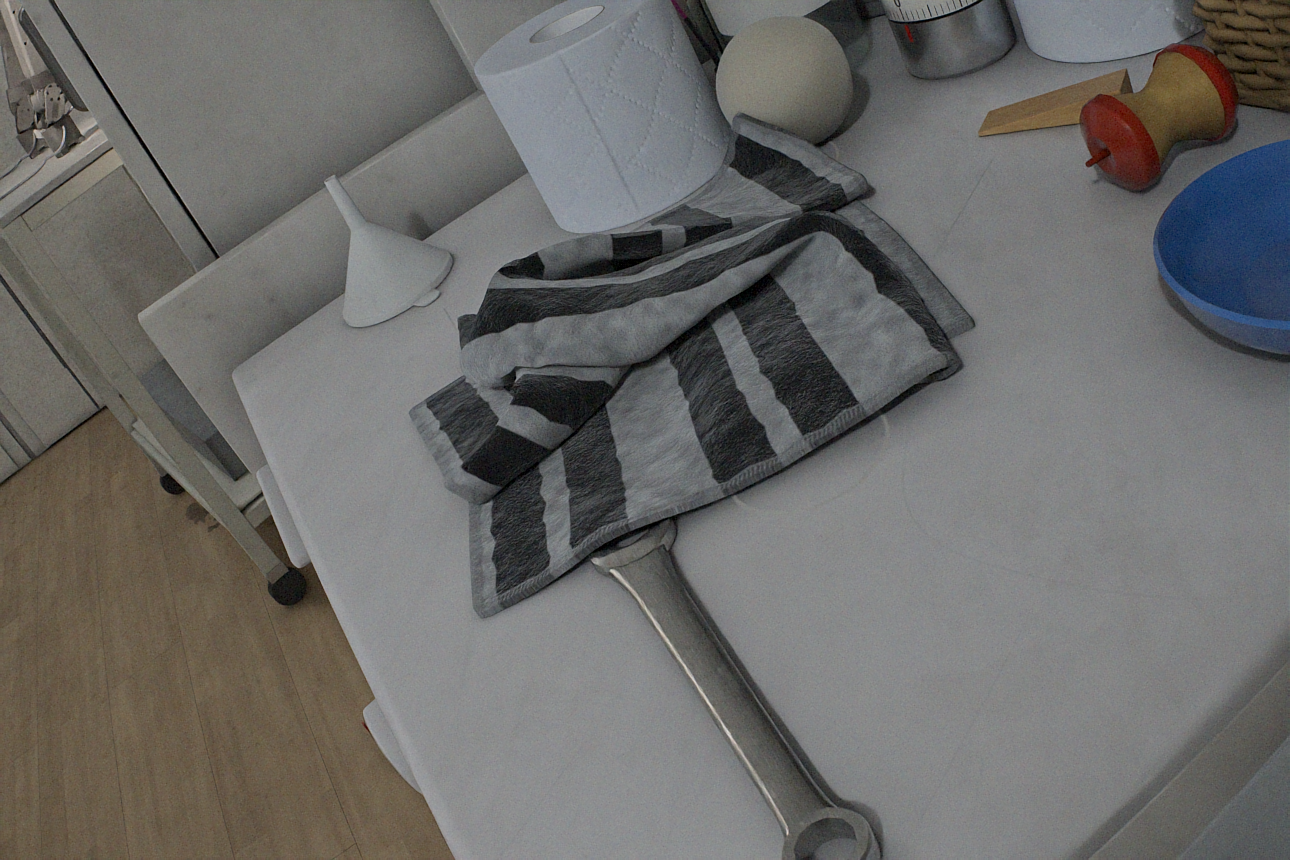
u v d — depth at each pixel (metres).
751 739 0.289
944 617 0.302
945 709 0.278
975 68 0.564
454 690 0.365
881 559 0.330
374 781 1.628
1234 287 0.341
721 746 0.300
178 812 1.753
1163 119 0.399
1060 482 0.321
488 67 0.583
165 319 0.681
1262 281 0.341
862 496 0.355
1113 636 0.271
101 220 3.343
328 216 0.706
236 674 2.002
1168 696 0.250
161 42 0.661
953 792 0.258
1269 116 0.419
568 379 0.447
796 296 0.438
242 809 1.696
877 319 0.398
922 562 0.321
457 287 0.630
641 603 0.351
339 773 1.673
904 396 0.385
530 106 0.567
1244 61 0.417
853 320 0.408
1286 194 0.355
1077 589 0.288
